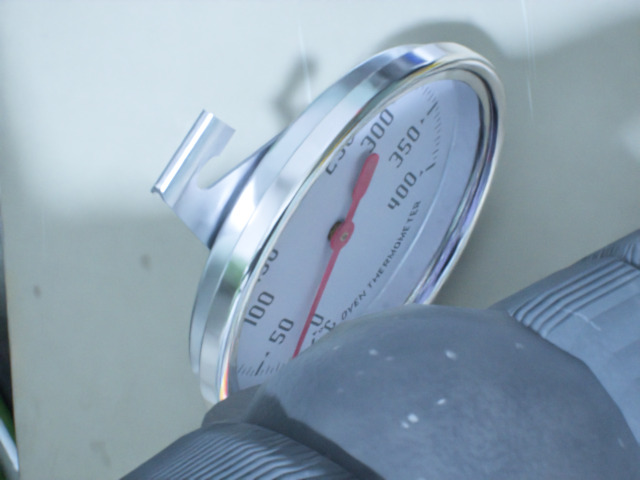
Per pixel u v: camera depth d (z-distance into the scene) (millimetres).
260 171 167
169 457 61
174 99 237
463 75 185
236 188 168
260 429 61
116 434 234
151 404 234
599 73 227
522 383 61
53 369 237
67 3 241
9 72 243
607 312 66
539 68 229
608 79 227
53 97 240
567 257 226
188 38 237
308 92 234
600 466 60
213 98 236
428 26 232
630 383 64
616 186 226
